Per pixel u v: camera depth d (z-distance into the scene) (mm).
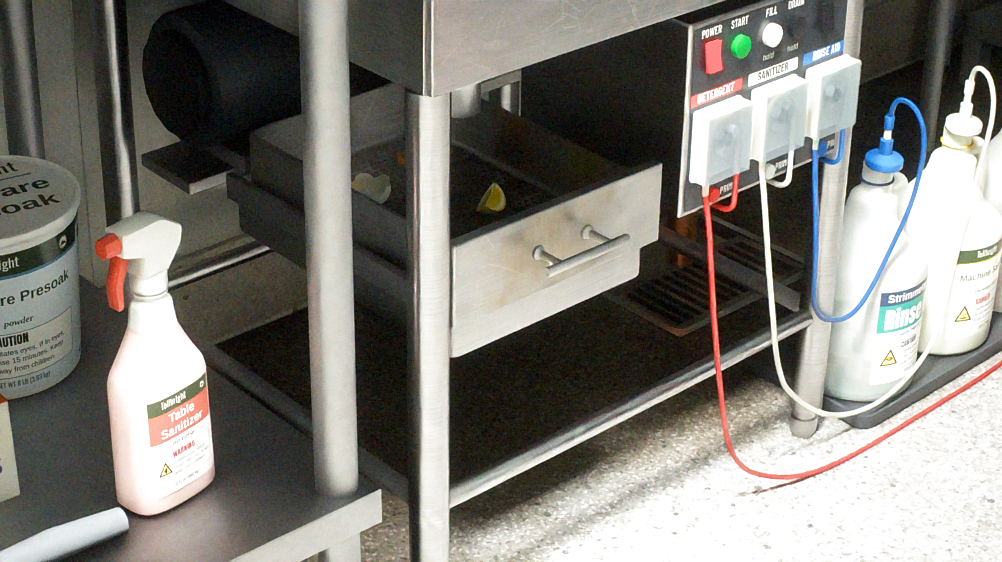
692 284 2718
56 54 2221
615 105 2041
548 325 2594
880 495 2255
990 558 2145
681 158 1991
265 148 2023
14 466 1784
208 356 2173
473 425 2379
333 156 1644
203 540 1746
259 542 1745
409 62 1703
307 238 1690
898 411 2409
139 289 1696
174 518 1774
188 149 2180
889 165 2314
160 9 2299
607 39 2019
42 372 1949
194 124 2086
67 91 2250
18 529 1752
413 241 1779
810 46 2068
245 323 2564
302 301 2621
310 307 1722
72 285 1952
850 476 2289
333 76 1610
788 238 2824
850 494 2256
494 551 2154
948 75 3381
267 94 2098
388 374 2480
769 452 2333
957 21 3482
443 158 1740
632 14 1838
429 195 1751
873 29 3306
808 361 2301
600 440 2353
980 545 2167
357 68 2174
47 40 2205
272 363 2498
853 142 3123
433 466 1890
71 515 1774
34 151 2104
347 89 1629
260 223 2064
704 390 2456
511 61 1750
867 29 3293
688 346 2551
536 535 2181
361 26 1740
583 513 2220
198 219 2460
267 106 2107
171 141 2384
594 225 1924
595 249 1877
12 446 1774
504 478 1985
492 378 2475
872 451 2336
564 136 2120
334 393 1753
